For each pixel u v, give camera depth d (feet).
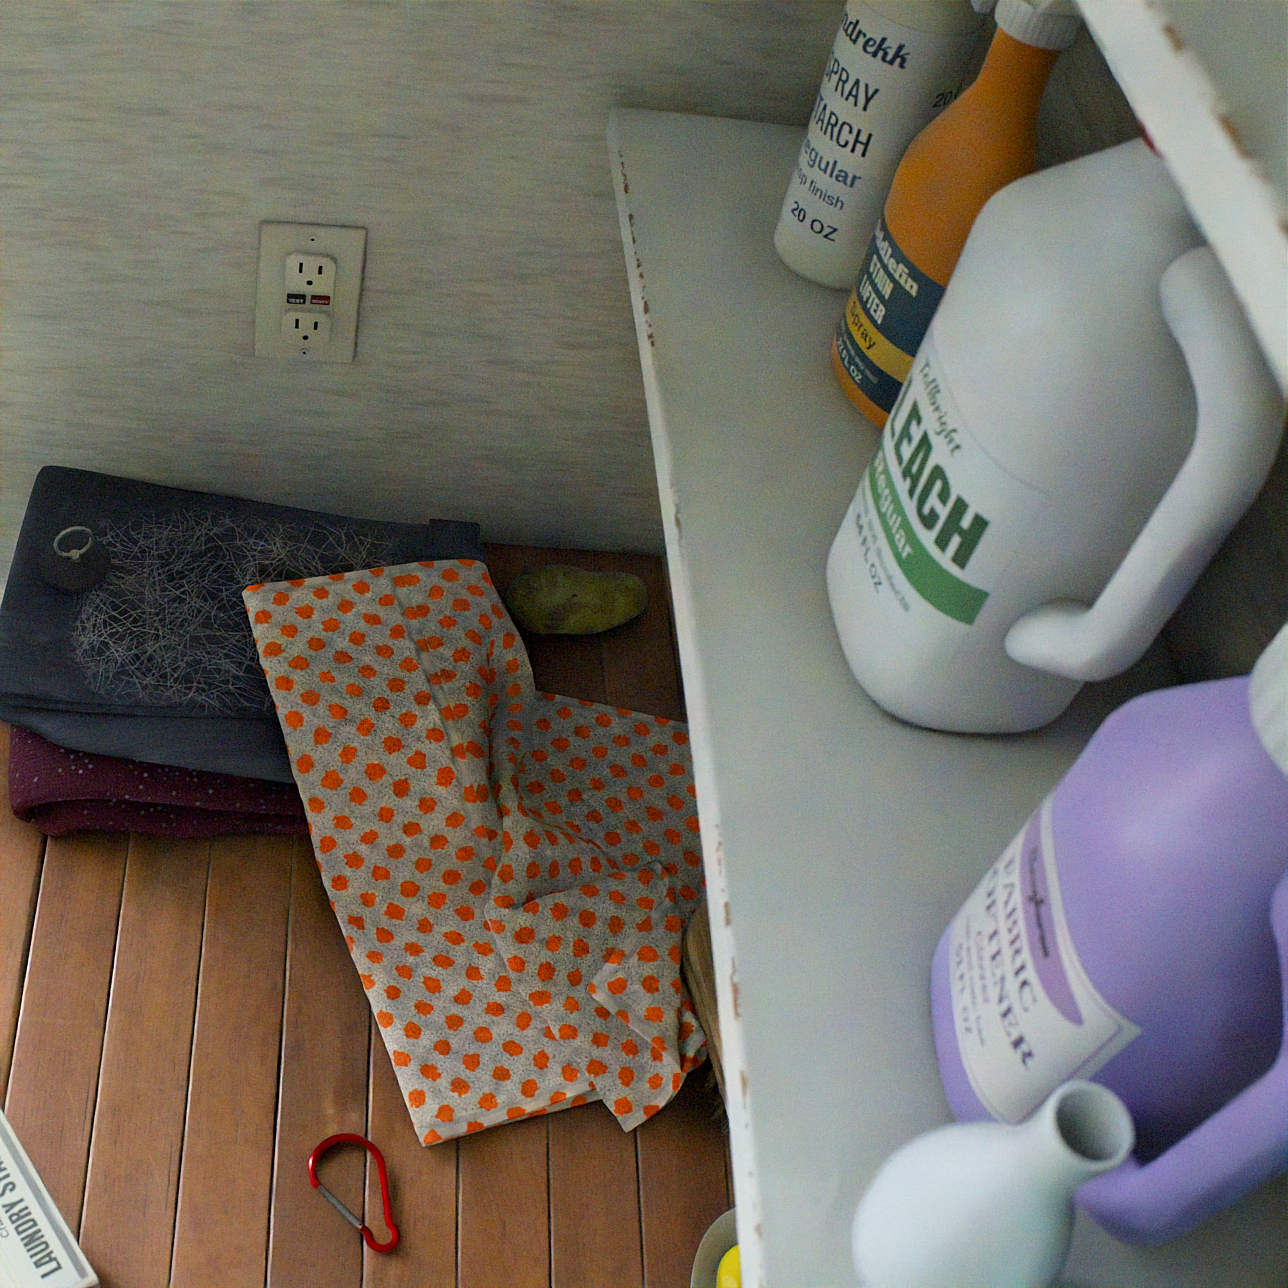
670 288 2.589
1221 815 1.293
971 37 2.202
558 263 3.301
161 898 3.344
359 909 3.282
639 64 2.895
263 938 3.291
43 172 3.223
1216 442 1.435
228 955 3.267
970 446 1.735
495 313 3.427
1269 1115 1.242
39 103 3.086
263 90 3.024
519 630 3.783
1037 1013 1.529
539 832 3.244
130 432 3.818
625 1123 3.024
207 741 3.288
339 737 3.215
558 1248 2.907
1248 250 0.849
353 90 3.007
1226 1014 1.346
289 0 2.859
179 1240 2.913
